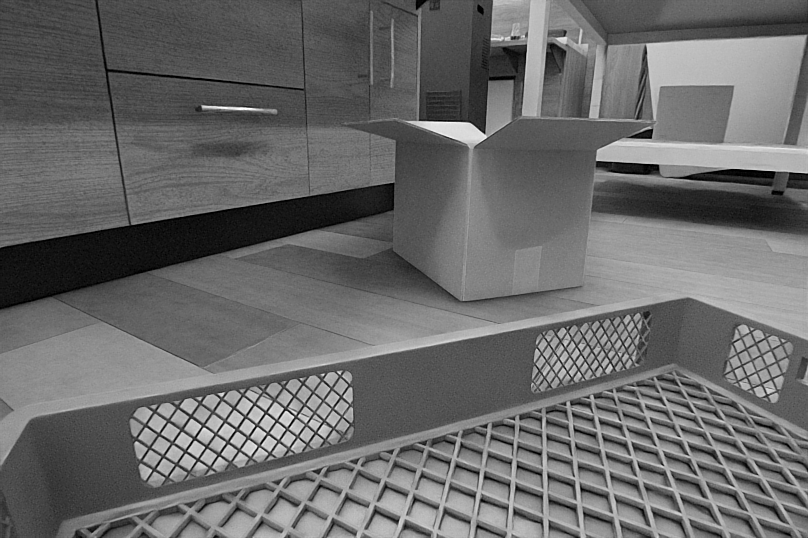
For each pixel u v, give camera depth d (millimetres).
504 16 3651
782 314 680
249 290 745
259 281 789
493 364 401
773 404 415
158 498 312
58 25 602
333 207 1245
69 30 614
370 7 1141
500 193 682
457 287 719
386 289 761
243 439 389
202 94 801
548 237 737
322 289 755
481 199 673
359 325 620
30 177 607
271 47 909
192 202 822
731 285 810
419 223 845
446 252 746
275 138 959
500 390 413
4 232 593
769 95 2355
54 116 618
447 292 752
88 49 639
